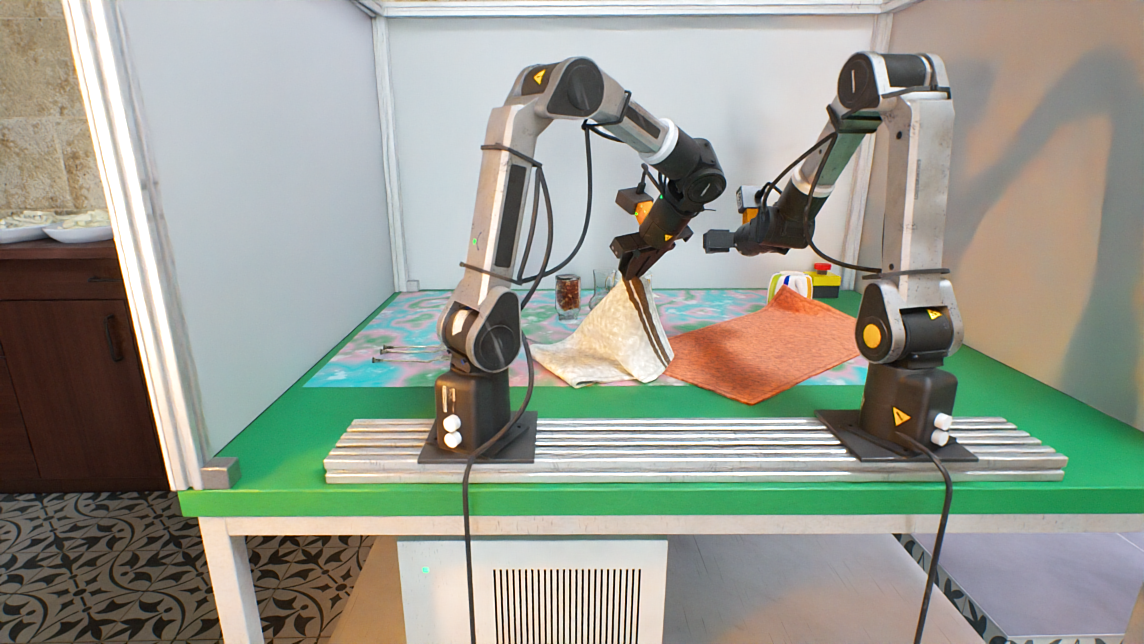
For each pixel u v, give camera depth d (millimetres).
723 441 714
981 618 1353
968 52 1135
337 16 1177
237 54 807
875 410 698
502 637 998
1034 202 980
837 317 1310
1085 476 693
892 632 1104
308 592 1535
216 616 1458
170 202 666
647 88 1462
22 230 1719
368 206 1365
